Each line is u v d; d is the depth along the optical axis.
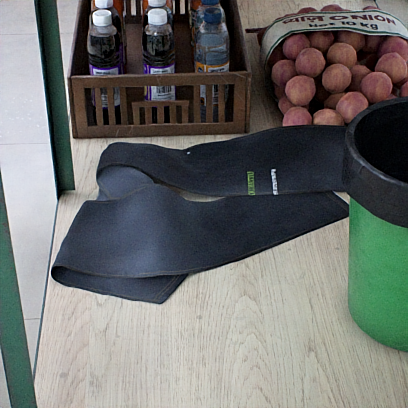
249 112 1.802
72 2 2.786
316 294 1.435
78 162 1.752
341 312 1.401
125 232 1.533
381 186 1.168
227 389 1.272
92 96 1.814
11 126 2.179
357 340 1.350
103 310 1.407
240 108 1.796
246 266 1.493
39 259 1.765
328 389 1.271
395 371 1.299
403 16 2.690
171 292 1.435
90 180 1.701
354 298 1.354
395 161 1.377
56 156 1.631
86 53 2.120
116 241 1.527
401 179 1.395
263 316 1.394
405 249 1.214
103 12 1.732
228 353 1.330
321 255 1.515
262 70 2.063
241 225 1.579
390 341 1.328
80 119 1.793
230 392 1.267
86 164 1.746
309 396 1.261
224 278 1.468
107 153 1.618
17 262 1.758
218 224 1.581
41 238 1.820
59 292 1.442
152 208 1.517
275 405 1.248
